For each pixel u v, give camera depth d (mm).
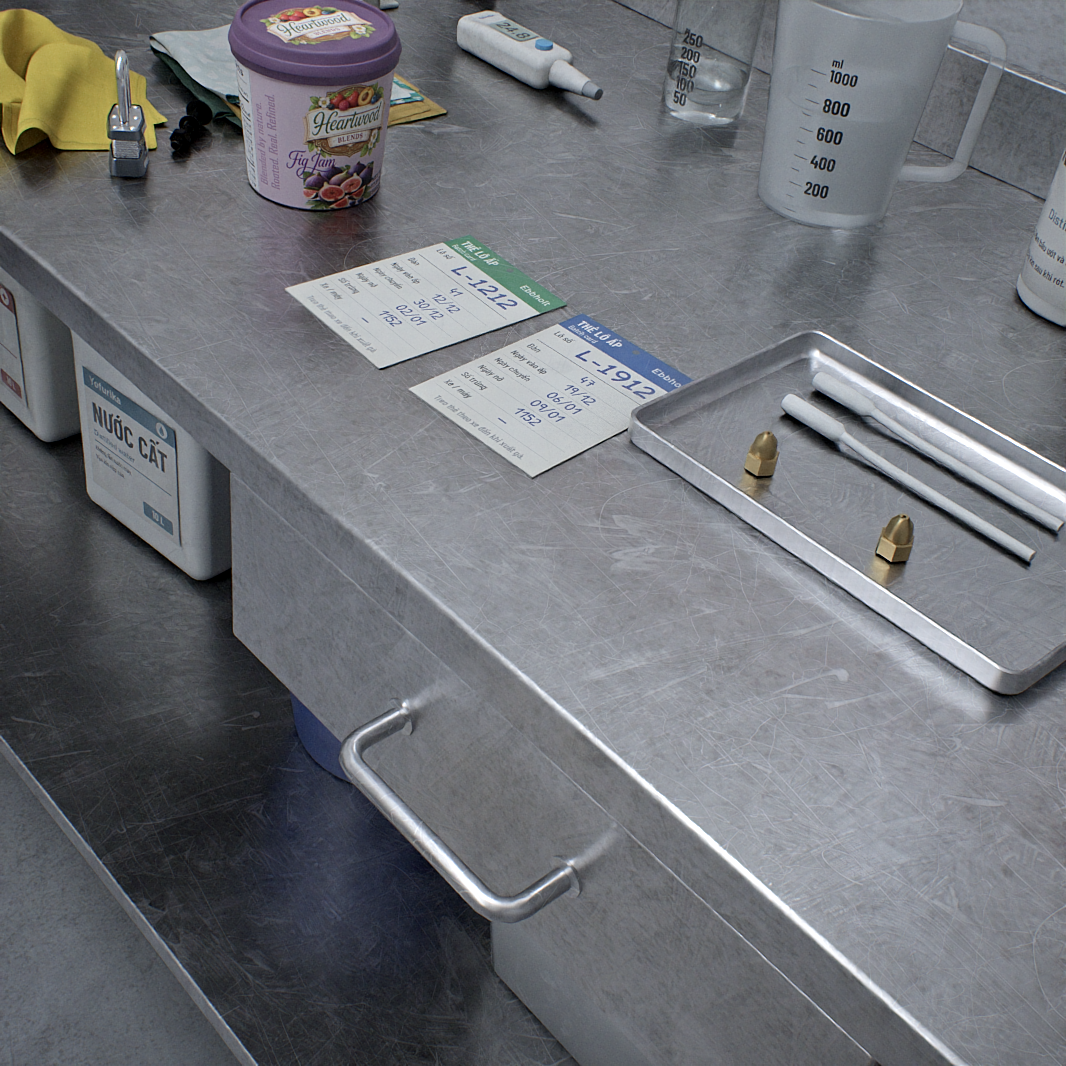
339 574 810
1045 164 1153
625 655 720
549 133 1183
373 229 1033
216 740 1542
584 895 733
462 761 779
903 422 898
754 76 1311
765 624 748
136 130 1034
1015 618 766
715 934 661
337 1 1052
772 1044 657
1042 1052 576
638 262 1032
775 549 796
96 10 1281
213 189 1055
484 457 836
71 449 1901
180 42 1189
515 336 941
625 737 678
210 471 1625
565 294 988
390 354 909
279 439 832
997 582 787
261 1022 1301
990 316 1015
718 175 1151
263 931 1370
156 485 1677
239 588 913
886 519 821
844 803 661
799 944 612
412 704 798
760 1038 662
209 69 1173
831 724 698
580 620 737
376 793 762
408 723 804
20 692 1571
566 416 874
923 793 670
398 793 846
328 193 1039
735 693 707
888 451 873
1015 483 859
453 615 732
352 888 1415
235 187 1061
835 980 603
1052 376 961
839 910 616
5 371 1888
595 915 731
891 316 1004
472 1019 1320
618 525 799
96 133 1096
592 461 843
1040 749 699
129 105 1052
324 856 1440
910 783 674
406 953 1365
